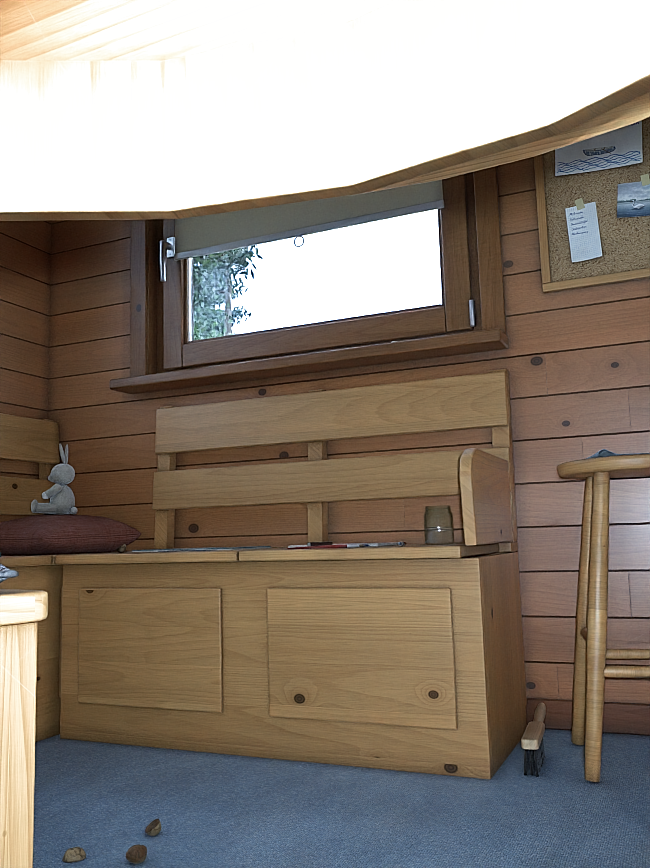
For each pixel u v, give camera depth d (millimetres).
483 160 458
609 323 1968
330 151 328
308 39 337
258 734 1741
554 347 2016
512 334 2063
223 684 1790
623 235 1965
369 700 1639
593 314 1986
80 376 2636
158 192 346
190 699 1811
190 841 1262
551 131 295
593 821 1298
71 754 1807
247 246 2444
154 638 1868
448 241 2193
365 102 322
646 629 1858
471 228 2191
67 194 344
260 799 1456
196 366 2511
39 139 346
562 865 1131
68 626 1984
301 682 1705
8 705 575
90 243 2682
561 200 2037
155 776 1618
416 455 2063
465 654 1578
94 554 1941
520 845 1207
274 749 1722
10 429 2444
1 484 2379
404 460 2074
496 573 1725
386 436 2173
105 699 1905
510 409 2030
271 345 2385
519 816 1330
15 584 1908
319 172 328
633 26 254
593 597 1561
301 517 2251
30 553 2087
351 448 2212
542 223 2044
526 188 2091
